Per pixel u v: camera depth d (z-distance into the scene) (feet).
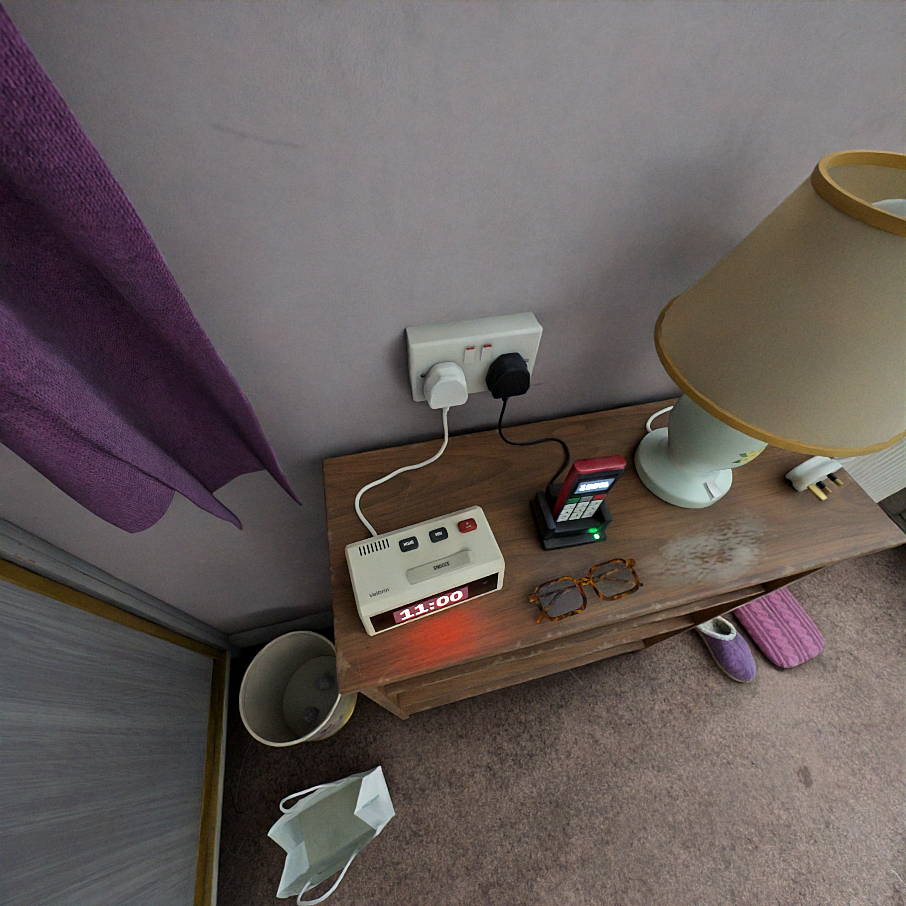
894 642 4.026
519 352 1.510
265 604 3.188
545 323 1.567
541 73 0.951
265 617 3.422
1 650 1.642
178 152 0.908
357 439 1.852
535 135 1.049
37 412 0.814
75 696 1.947
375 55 0.859
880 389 0.978
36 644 1.797
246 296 1.204
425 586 1.306
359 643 1.374
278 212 1.049
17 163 0.571
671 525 1.671
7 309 0.722
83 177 0.607
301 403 1.595
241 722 3.452
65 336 0.928
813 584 4.332
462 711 3.558
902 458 3.048
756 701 3.688
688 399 1.505
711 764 3.411
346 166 1.005
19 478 1.555
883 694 3.760
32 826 1.639
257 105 0.877
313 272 1.195
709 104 1.090
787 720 3.613
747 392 1.090
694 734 3.527
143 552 2.175
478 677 2.710
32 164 0.574
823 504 1.756
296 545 2.528
